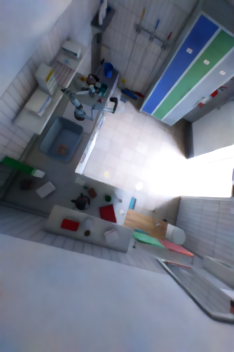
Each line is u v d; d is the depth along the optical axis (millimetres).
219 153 2462
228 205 1882
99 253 949
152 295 685
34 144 1490
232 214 1787
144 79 2711
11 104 1007
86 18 1563
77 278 616
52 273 591
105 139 2690
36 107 1091
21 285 478
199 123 2864
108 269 784
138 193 2673
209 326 604
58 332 371
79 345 358
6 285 457
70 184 1518
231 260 1602
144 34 2001
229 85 2291
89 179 1587
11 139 1148
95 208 1545
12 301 411
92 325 424
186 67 1841
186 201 2704
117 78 2751
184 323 569
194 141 2956
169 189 2888
